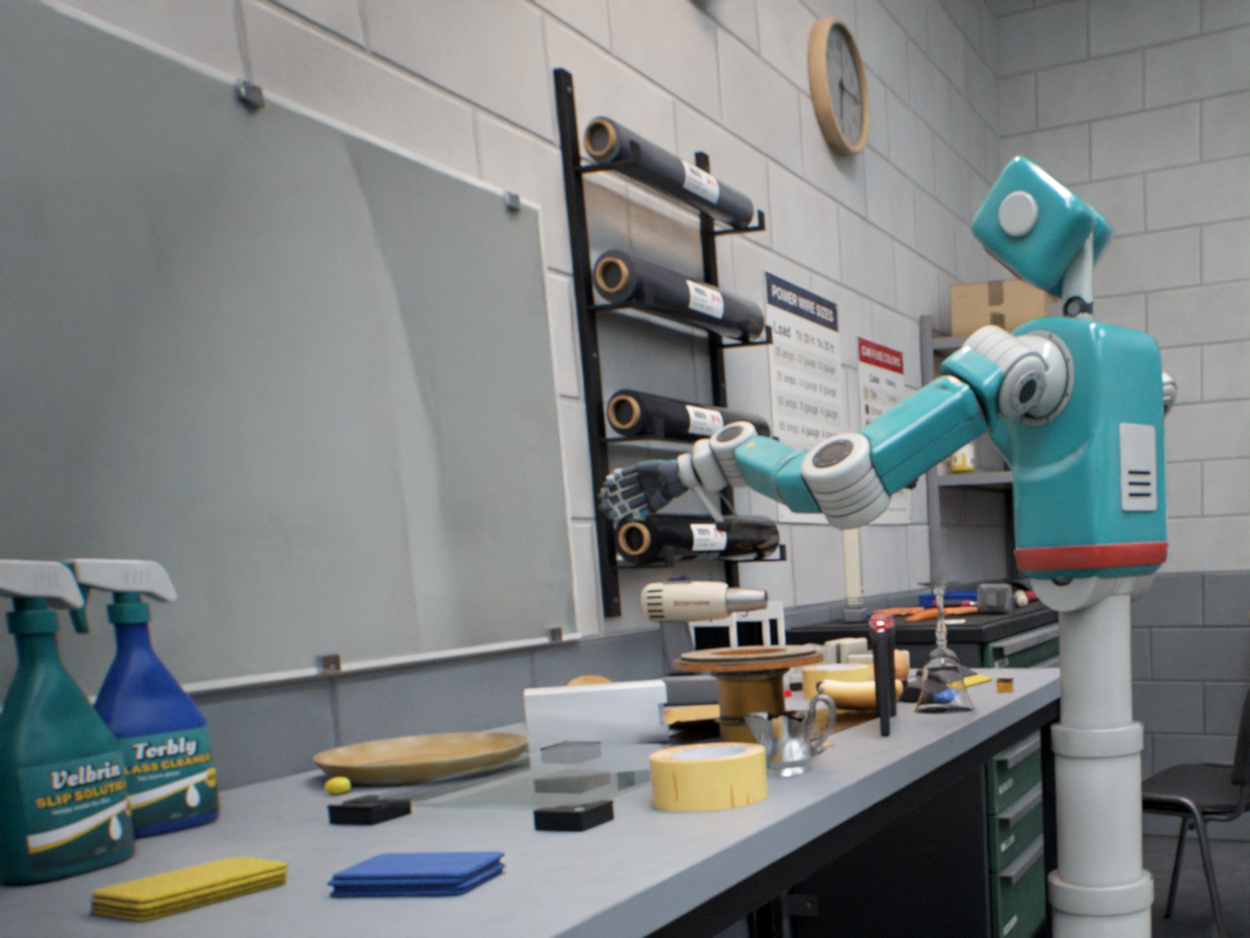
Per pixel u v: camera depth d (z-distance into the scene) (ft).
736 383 8.842
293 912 3.131
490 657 6.355
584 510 7.112
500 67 6.451
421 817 4.216
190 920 3.107
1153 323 14.908
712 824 3.919
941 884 9.299
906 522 12.168
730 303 7.942
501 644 6.375
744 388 8.957
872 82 11.307
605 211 7.314
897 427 4.429
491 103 6.381
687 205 7.724
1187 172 14.494
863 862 9.460
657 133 7.855
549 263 6.811
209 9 4.894
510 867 3.481
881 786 4.820
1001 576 15.558
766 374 9.290
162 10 4.716
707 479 4.900
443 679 6.035
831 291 10.437
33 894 3.440
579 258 6.976
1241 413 14.648
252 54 5.063
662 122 7.912
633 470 4.984
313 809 4.436
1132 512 4.883
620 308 7.025
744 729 5.477
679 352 8.099
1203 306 14.642
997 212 4.785
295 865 3.620
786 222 9.612
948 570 13.506
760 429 8.361
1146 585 5.152
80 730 3.631
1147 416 4.933
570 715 5.541
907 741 5.420
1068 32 14.813
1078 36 14.772
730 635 7.825
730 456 4.836
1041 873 10.572
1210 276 14.560
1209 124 14.319
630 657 7.568
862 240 11.088
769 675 5.452
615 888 3.215
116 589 4.019
